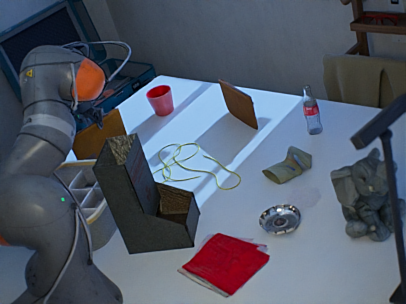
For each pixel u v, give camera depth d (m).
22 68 1.681
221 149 2.211
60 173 2.212
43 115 1.591
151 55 3.619
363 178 1.562
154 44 3.541
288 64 2.939
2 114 3.285
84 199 2.021
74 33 3.461
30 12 3.290
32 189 1.459
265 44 2.965
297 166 1.987
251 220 1.845
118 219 1.792
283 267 1.650
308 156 2.006
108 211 1.949
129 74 3.468
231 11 2.992
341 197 1.643
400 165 1.873
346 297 1.511
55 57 1.683
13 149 1.562
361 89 2.318
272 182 1.972
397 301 1.446
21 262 1.972
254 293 1.601
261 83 3.135
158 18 3.388
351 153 1.988
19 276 1.916
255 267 1.667
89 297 1.600
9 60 3.221
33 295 1.583
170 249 1.830
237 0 2.926
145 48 3.620
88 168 2.179
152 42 3.543
